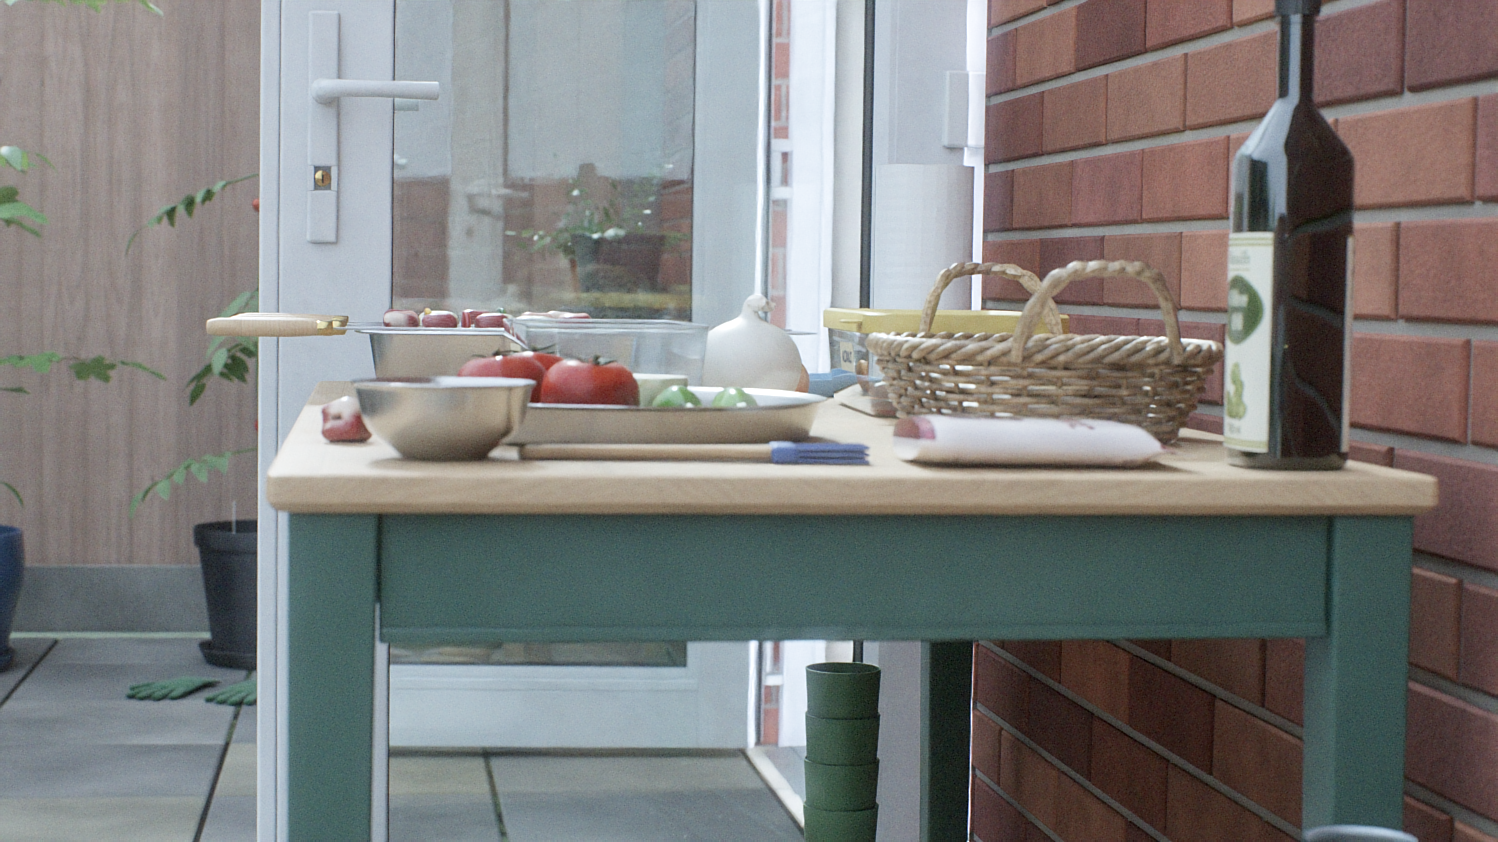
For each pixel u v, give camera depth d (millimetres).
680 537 1402
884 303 2469
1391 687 1461
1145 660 2170
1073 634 1436
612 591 1398
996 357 1632
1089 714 2330
